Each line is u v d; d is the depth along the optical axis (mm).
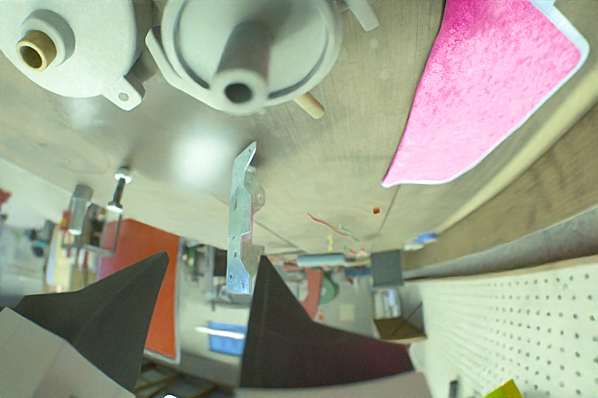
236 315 4587
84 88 73
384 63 100
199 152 177
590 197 88
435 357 575
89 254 1799
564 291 124
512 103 99
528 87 82
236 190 185
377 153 187
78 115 108
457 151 168
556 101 83
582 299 94
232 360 4221
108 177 204
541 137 127
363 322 3828
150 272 74
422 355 723
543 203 164
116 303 51
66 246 1526
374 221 402
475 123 128
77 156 155
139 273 66
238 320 4533
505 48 64
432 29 73
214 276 4279
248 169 200
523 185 204
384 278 787
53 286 3060
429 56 85
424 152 168
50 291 2964
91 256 1789
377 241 609
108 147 154
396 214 366
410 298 995
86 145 144
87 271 2928
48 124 105
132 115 124
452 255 483
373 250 787
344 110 138
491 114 115
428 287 723
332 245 630
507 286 259
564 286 125
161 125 139
